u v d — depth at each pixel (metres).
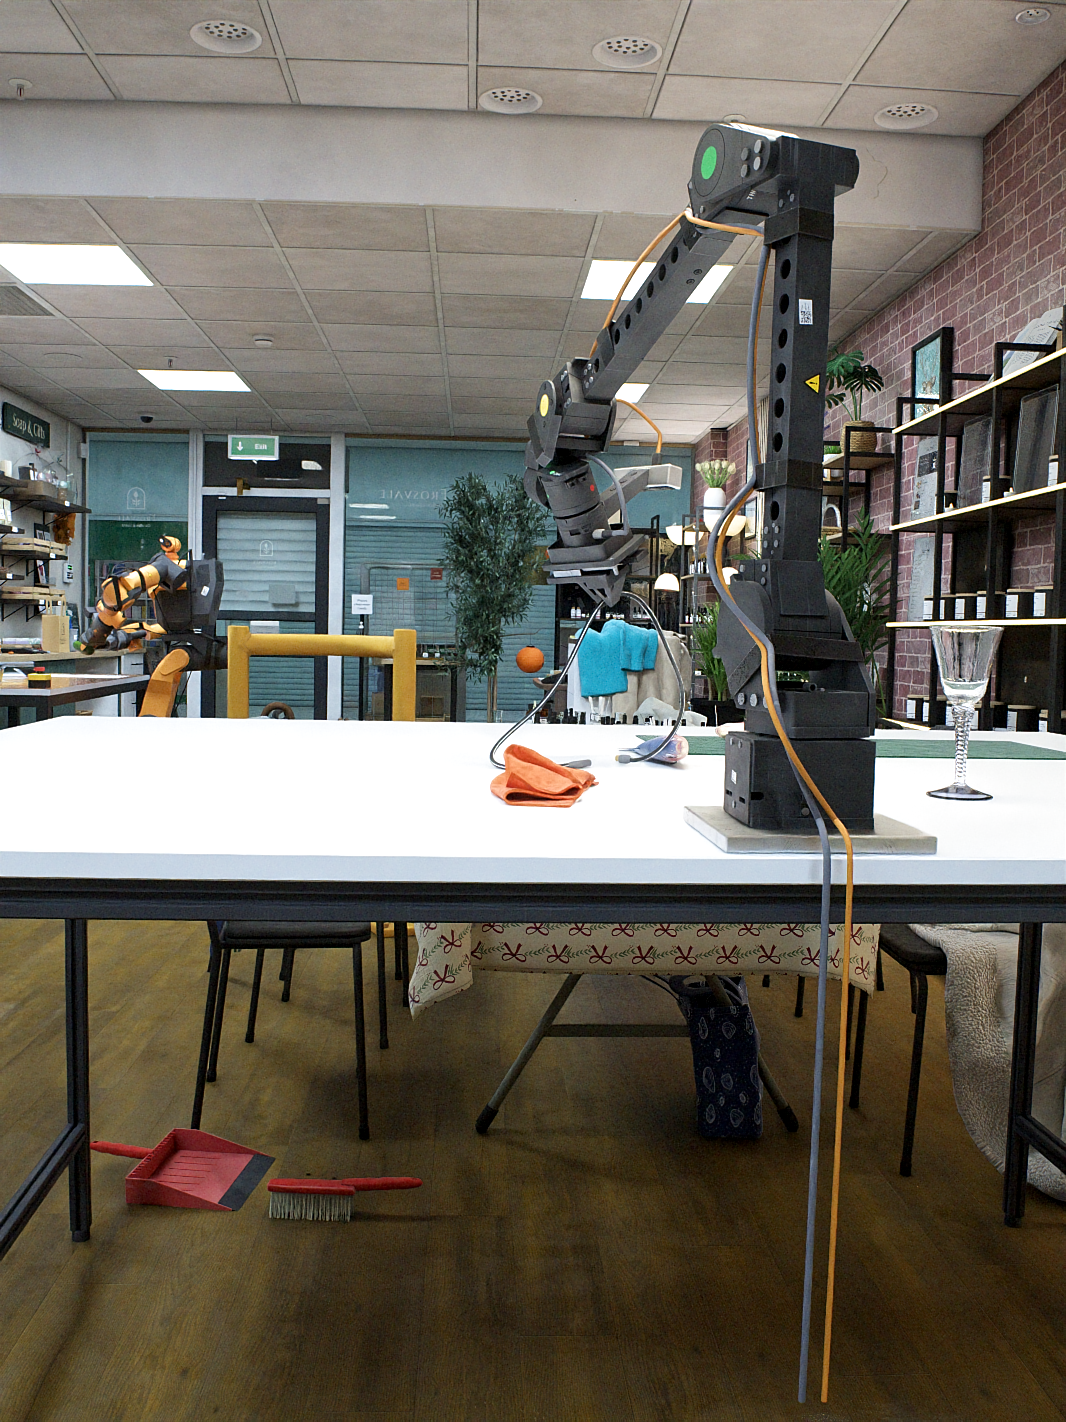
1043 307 3.892
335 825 0.997
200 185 4.243
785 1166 2.536
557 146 4.294
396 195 4.278
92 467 17.133
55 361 6.955
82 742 1.647
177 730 1.874
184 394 7.916
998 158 4.236
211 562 5.511
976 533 4.356
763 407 7.646
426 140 4.271
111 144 4.218
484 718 15.843
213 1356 1.812
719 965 2.541
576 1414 1.697
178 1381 1.746
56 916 0.870
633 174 4.313
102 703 8.663
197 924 4.510
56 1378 1.739
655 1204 2.354
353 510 17.349
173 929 4.425
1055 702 3.232
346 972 3.928
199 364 6.999
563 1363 1.821
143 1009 3.486
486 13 3.563
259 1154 2.523
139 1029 3.310
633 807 1.141
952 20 3.515
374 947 4.249
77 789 1.175
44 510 8.393
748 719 1.001
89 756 1.474
